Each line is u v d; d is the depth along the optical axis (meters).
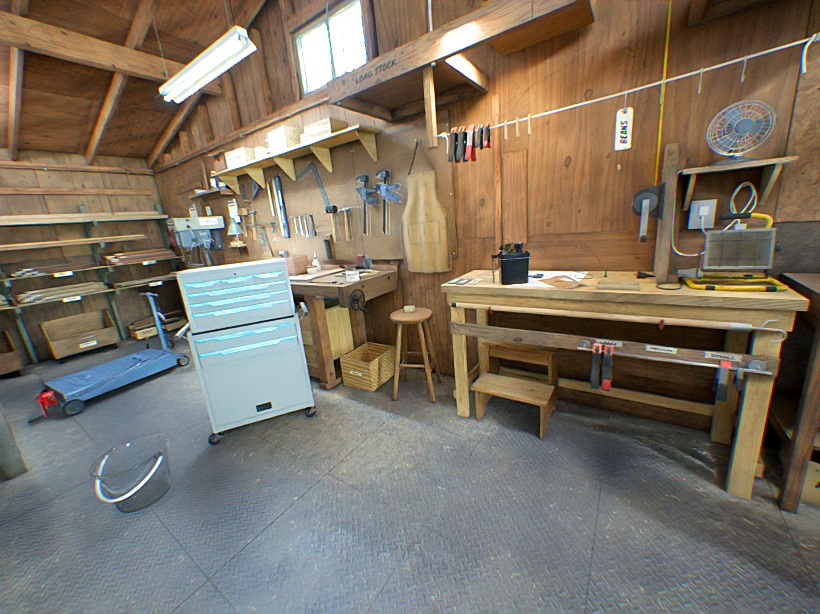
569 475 1.555
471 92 1.949
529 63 1.776
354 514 1.459
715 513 1.303
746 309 1.191
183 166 4.234
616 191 1.700
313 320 2.490
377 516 1.438
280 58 2.923
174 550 1.373
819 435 1.267
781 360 1.508
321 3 2.429
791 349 1.480
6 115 3.228
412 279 2.595
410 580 1.170
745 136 1.341
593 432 1.828
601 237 1.790
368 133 2.369
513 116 1.887
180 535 1.440
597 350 1.442
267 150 2.936
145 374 3.034
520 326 2.183
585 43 1.620
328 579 1.200
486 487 1.533
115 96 3.235
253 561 1.294
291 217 3.224
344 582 1.185
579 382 2.025
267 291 2.048
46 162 3.916
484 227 2.152
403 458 1.772
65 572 1.324
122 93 3.394
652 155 1.583
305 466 1.785
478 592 1.113
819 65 1.243
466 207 2.188
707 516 1.295
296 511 1.505
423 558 1.241
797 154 1.328
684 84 1.461
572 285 1.516
